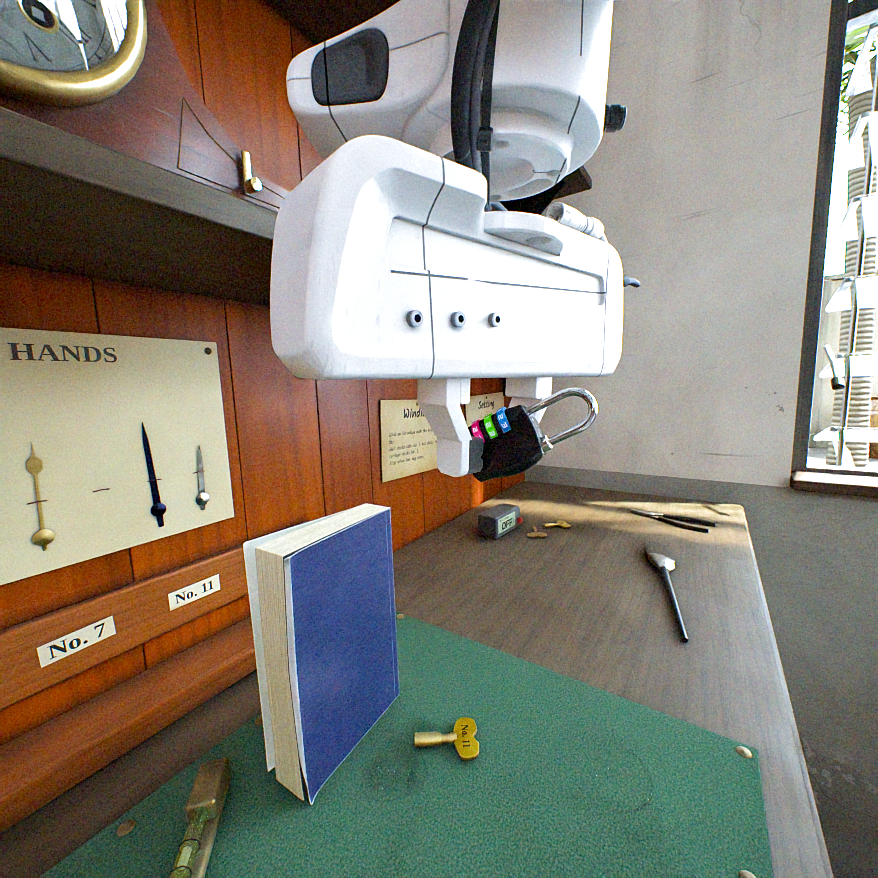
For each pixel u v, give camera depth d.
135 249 0.283
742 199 0.851
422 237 0.144
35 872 0.241
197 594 0.423
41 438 0.327
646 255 0.962
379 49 0.147
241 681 0.394
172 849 0.248
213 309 0.437
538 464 1.184
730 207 0.863
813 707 0.892
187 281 0.368
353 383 0.614
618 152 0.968
